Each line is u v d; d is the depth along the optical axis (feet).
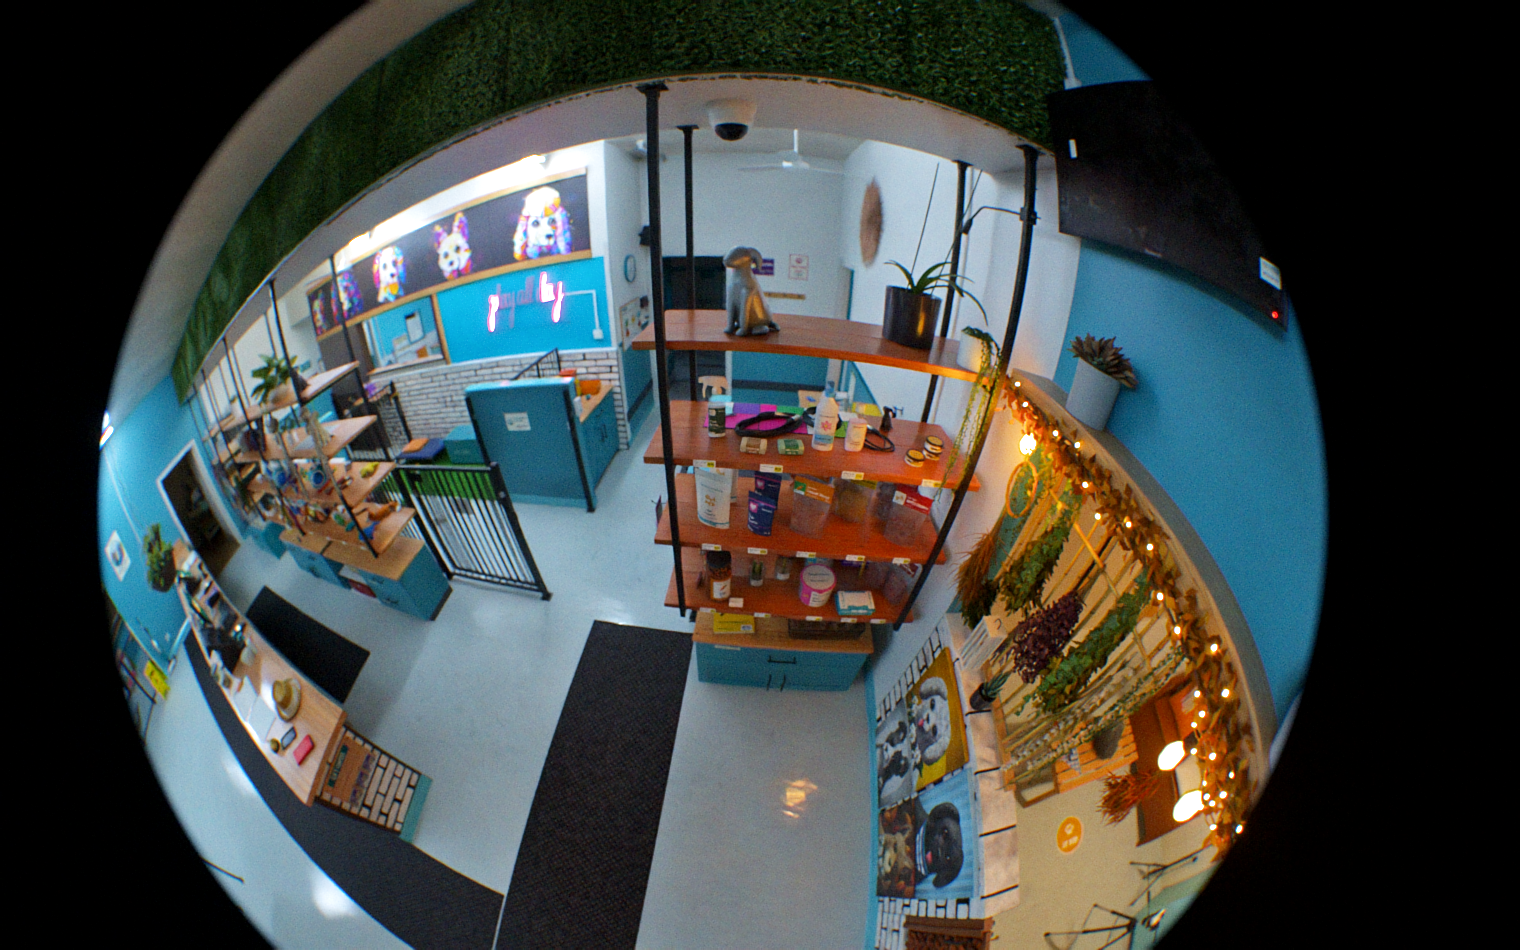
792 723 7.012
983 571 3.641
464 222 9.315
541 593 9.516
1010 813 2.480
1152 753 3.513
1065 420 2.005
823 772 6.169
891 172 5.866
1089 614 2.277
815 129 2.797
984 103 1.282
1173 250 0.635
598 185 8.767
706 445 4.327
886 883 3.753
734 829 5.405
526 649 8.216
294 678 3.606
